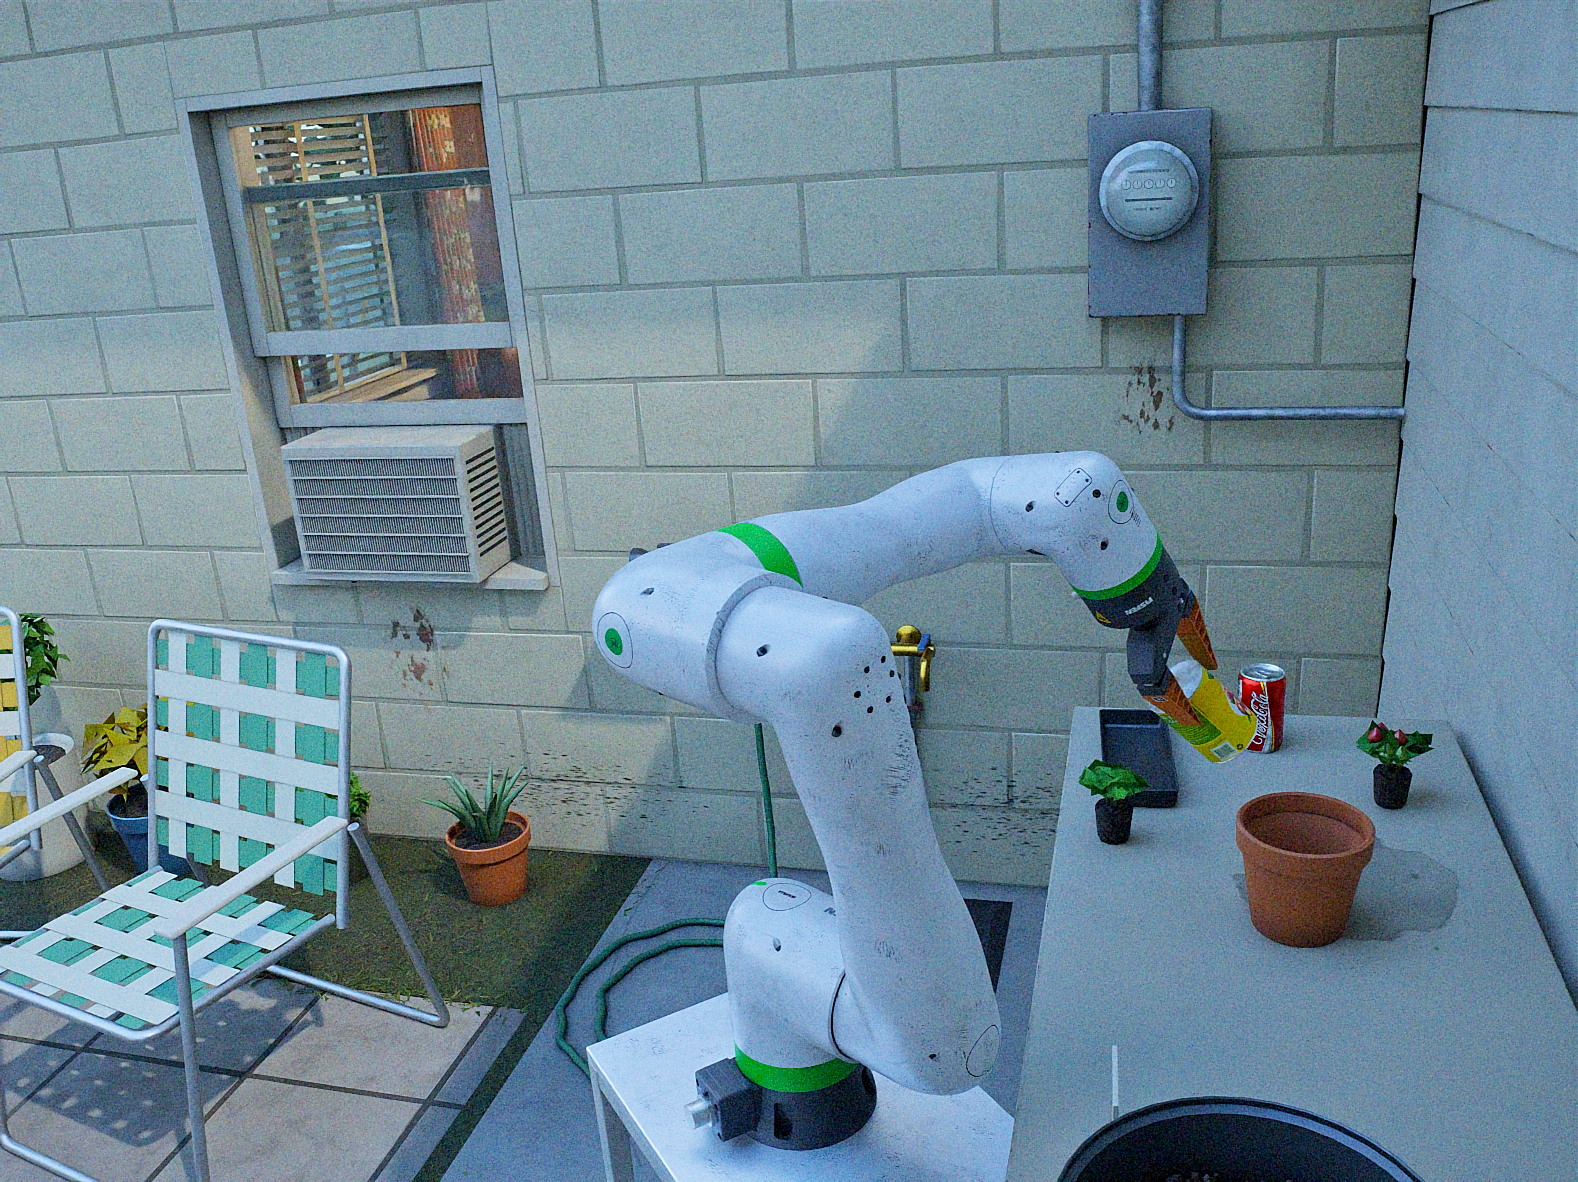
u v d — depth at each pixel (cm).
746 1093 133.6
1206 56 241.0
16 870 341.9
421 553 309.9
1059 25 245.4
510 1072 260.3
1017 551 137.0
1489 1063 129.0
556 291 288.7
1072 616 284.4
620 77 269.1
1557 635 153.6
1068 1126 125.8
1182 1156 109.2
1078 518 128.9
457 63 276.5
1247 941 151.2
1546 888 155.2
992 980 277.1
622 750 325.0
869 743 100.2
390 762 344.6
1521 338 170.9
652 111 269.8
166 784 267.6
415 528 308.6
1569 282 152.3
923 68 254.1
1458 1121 122.1
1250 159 245.1
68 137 305.7
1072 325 263.7
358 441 309.0
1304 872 143.5
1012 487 133.6
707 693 104.1
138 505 336.9
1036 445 273.8
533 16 269.3
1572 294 150.9
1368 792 180.8
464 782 340.7
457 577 310.4
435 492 303.7
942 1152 132.6
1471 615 196.2
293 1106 254.5
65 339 325.2
